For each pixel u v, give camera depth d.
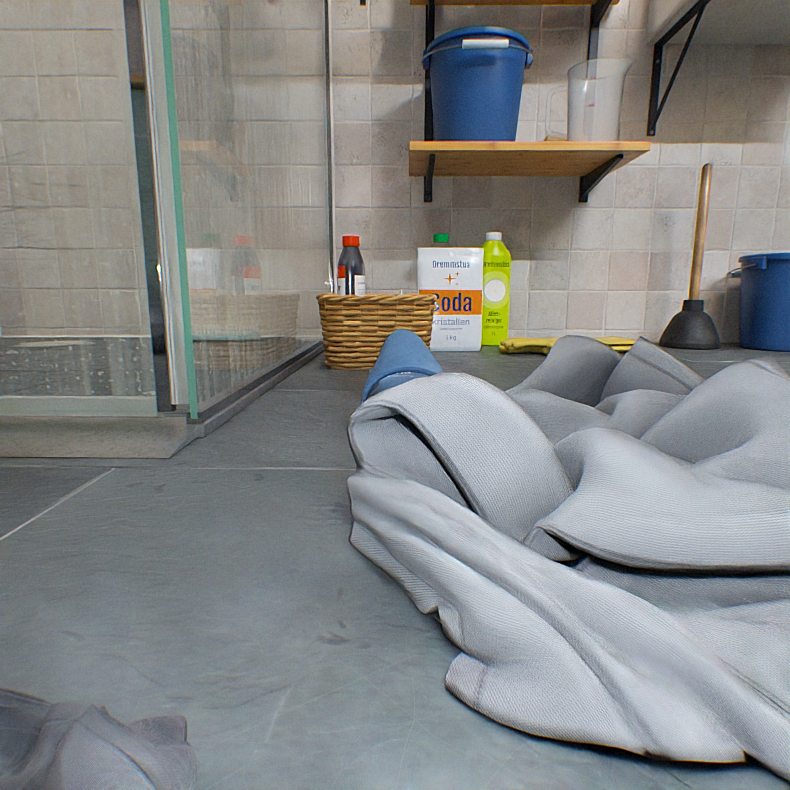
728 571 0.185
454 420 0.223
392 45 1.318
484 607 0.181
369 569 0.268
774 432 0.236
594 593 0.179
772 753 0.146
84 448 0.457
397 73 1.329
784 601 0.178
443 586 0.204
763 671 0.163
